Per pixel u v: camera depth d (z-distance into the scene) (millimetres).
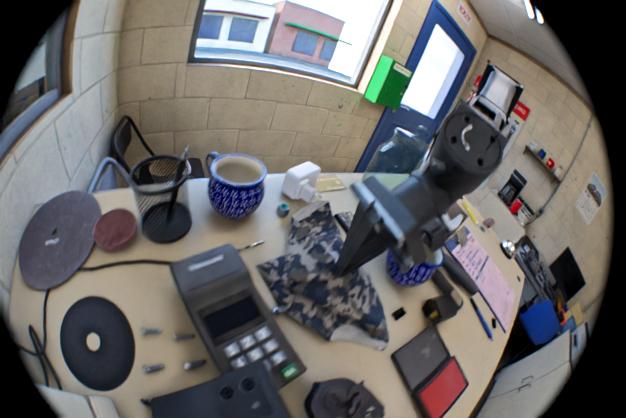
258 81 1069
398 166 2326
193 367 178
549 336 639
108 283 199
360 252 257
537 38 464
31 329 82
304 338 243
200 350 195
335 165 1875
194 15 632
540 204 1216
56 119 251
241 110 1165
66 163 342
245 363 173
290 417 112
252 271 290
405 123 1825
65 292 155
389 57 1217
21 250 129
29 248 143
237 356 176
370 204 221
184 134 1106
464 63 1436
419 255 209
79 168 430
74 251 194
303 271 273
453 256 449
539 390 350
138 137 960
